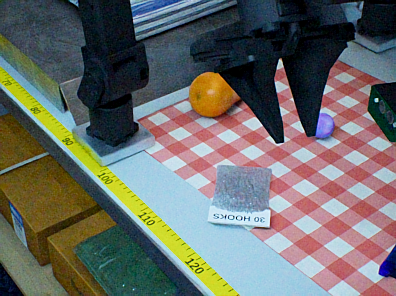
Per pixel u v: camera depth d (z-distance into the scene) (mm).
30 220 1706
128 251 1547
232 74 630
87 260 1540
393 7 1199
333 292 791
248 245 852
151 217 892
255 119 1063
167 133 1035
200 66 1157
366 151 998
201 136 1029
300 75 644
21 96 1119
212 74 1038
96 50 897
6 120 2044
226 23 1196
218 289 796
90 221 1686
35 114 1079
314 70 627
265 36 613
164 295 1448
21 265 1754
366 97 1108
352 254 838
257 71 587
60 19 1211
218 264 827
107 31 876
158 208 906
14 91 1131
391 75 1161
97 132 980
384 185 938
